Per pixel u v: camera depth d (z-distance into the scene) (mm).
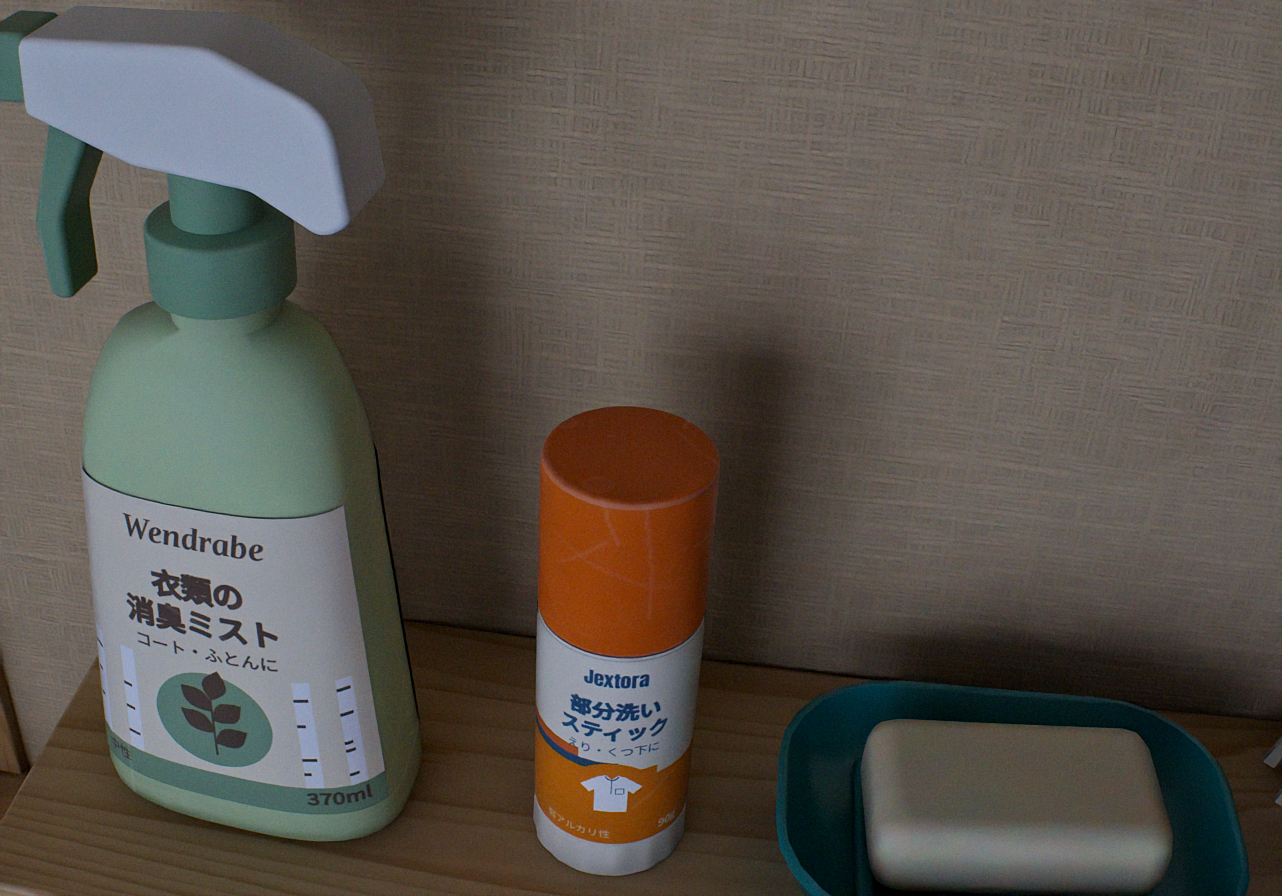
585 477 350
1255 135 373
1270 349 405
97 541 374
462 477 464
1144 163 381
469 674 476
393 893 402
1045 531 447
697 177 401
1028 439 431
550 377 440
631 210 408
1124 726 442
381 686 396
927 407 430
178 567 366
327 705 385
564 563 358
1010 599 462
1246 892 413
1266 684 468
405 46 391
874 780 403
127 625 382
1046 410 425
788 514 456
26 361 461
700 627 380
